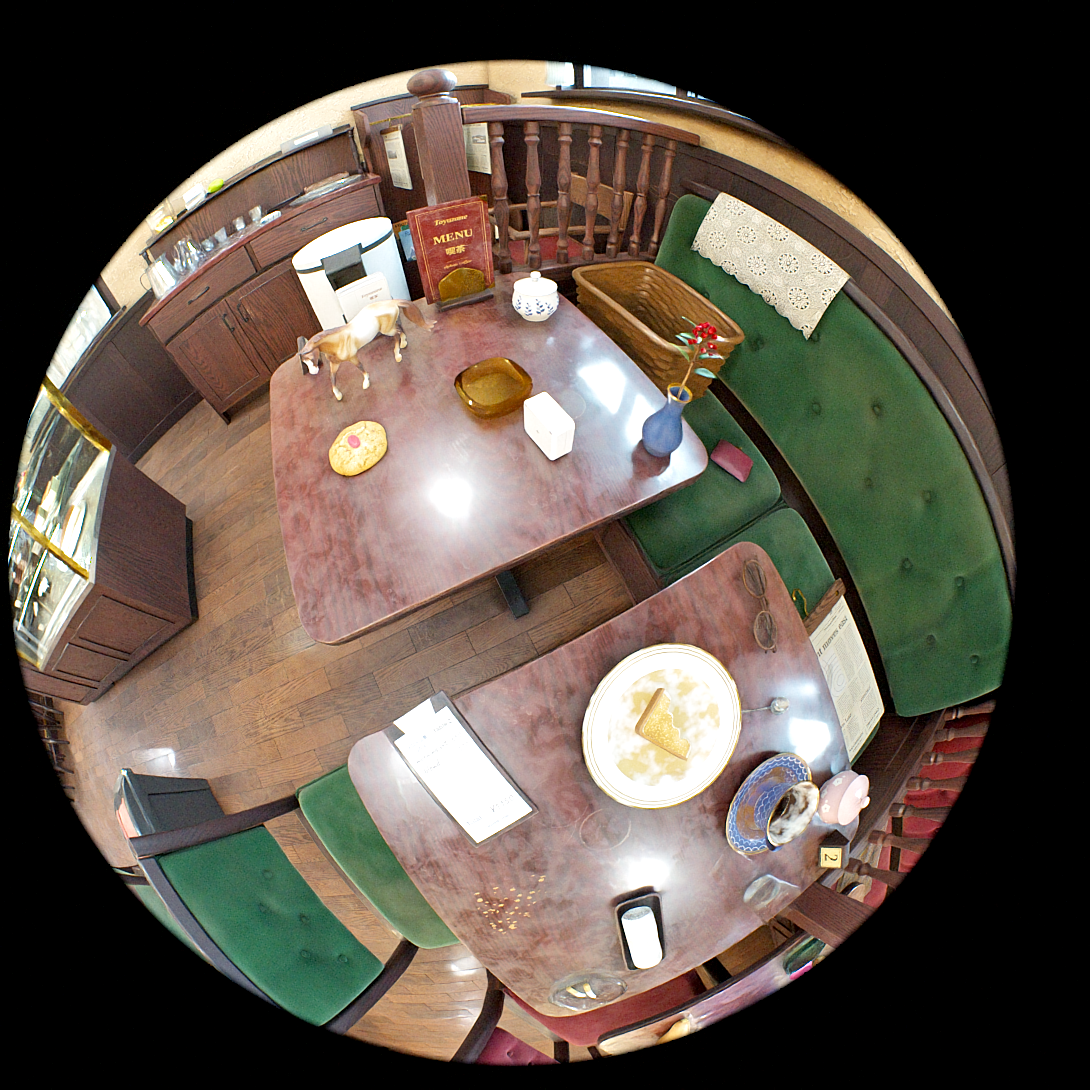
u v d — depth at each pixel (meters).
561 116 0.274
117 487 0.702
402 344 0.570
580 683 0.399
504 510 0.466
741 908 0.268
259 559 1.162
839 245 0.274
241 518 1.222
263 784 0.906
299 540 0.467
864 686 0.534
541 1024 0.337
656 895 0.291
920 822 0.260
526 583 1.099
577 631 1.050
